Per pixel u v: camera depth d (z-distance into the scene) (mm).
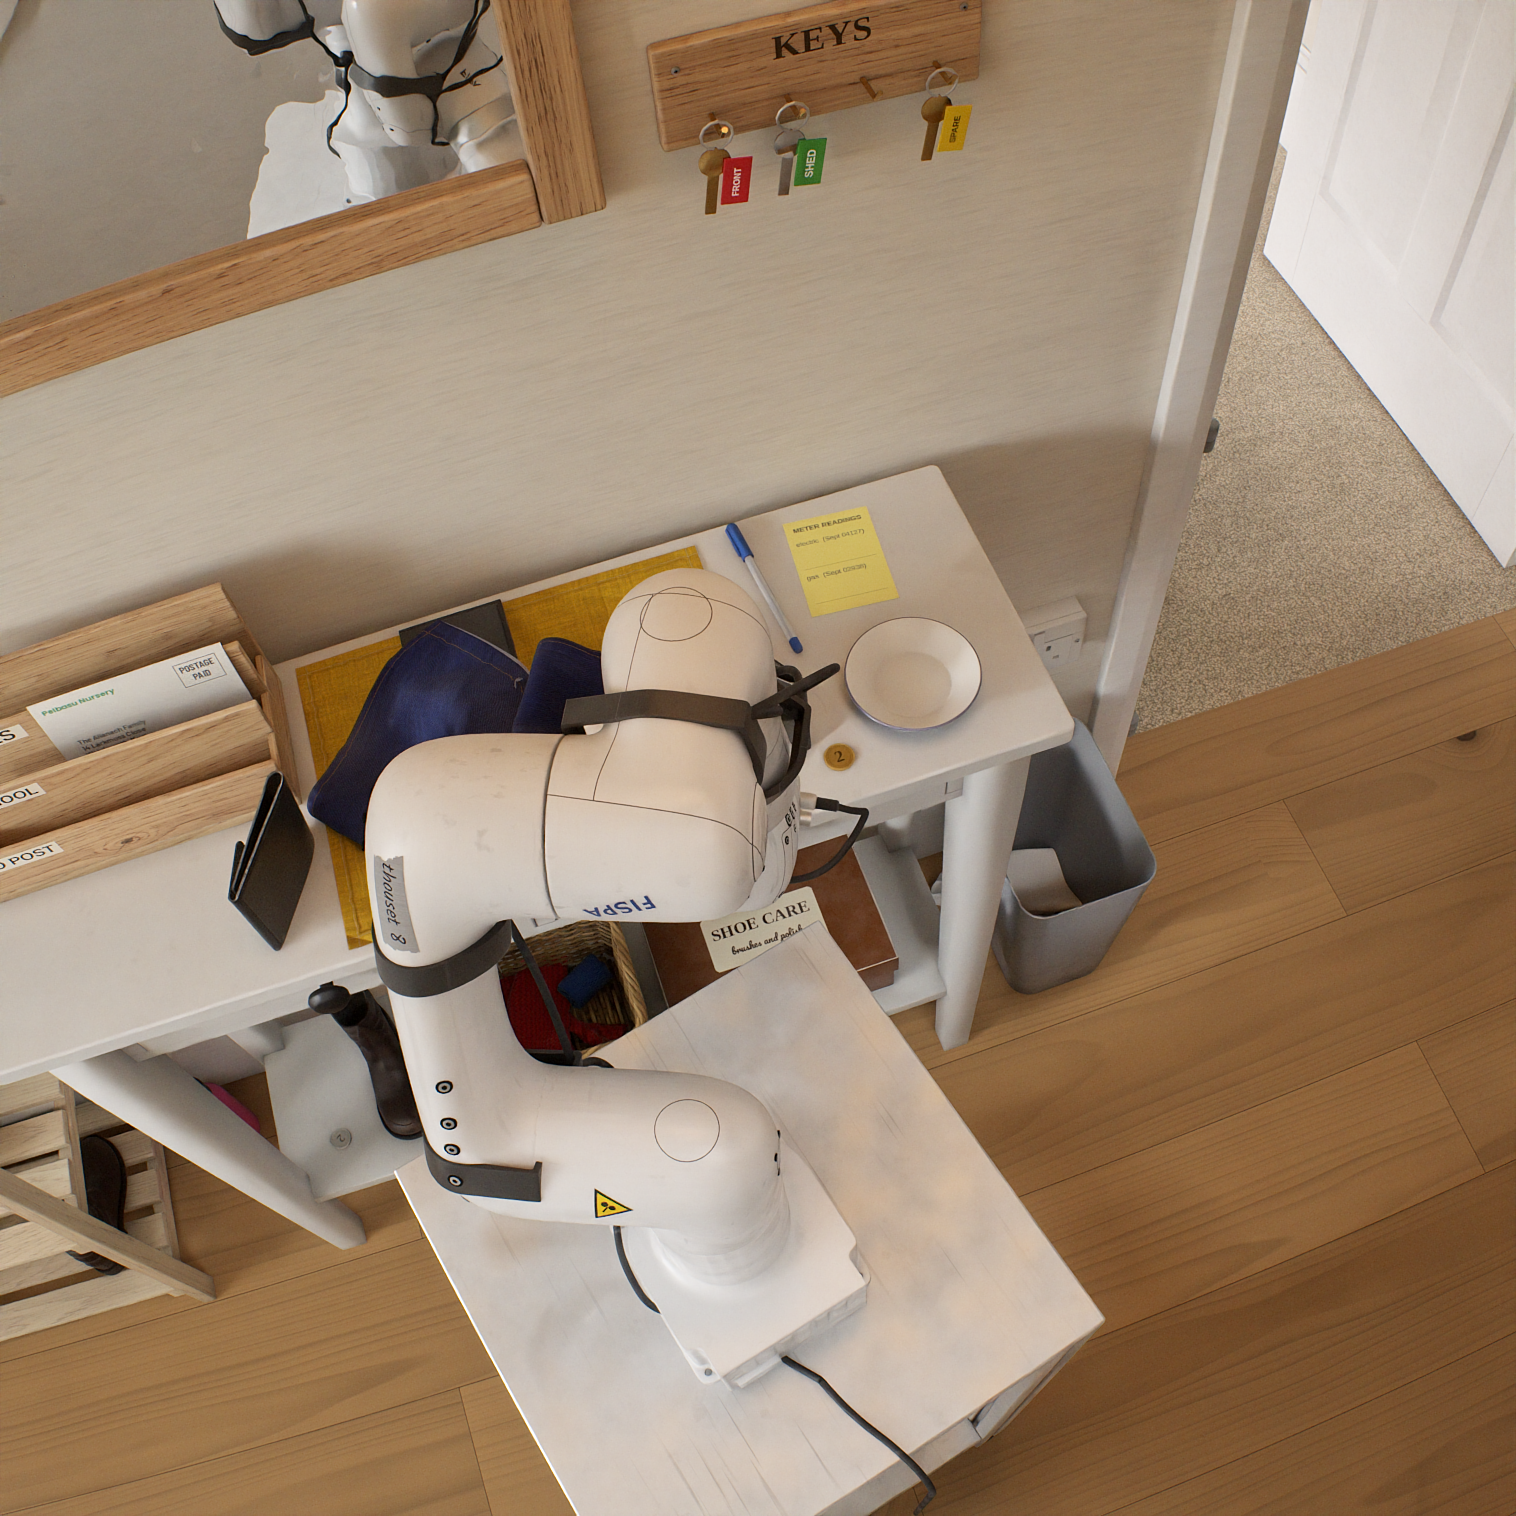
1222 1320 1658
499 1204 711
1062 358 1260
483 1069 682
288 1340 1705
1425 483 2273
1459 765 2011
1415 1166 1732
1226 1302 1669
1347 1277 1671
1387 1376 1609
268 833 1045
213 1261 1758
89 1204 1635
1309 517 2248
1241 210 1146
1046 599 1581
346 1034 1692
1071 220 1124
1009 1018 1867
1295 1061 1812
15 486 996
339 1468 1625
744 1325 848
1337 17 2074
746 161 944
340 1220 1676
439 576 1236
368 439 1082
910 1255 936
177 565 1119
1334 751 2035
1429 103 1953
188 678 1100
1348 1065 1804
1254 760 2035
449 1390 1668
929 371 1222
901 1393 892
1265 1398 1609
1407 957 1872
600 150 937
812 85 930
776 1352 873
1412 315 2181
